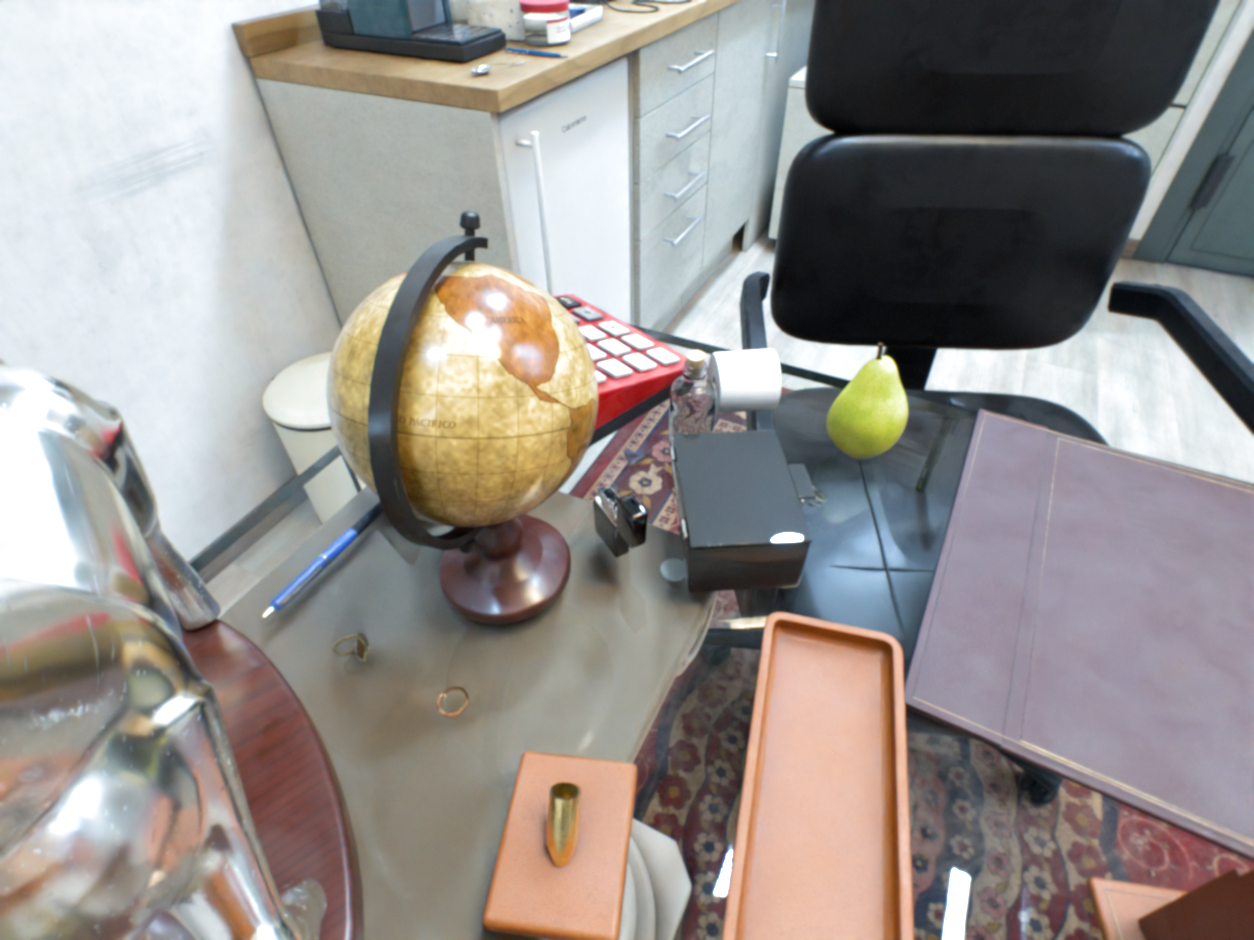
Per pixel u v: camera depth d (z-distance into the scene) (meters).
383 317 0.336
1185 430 1.784
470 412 0.327
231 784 0.218
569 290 1.446
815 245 0.968
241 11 1.176
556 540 0.518
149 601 0.238
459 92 1.042
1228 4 1.569
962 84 0.834
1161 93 0.830
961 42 0.806
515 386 0.334
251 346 1.390
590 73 1.277
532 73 1.077
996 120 0.863
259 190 1.304
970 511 0.544
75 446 0.287
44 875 0.162
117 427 0.318
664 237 1.806
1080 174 0.883
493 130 1.059
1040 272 0.957
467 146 1.097
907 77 0.834
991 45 0.805
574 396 0.361
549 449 0.355
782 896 0.351
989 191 0.901
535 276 1.309
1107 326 2.166
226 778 0.216
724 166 2.060
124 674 0.196
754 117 2.175
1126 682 0.435
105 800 0.175
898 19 0.801
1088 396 1.897
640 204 1.614
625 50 1.303
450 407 0.325
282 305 1.427
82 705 0.174
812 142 0.912
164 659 0.212
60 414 0.289
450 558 0.505
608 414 0.604
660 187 1.687
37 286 1.030
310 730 0.402
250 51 1.183
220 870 0.210
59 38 0.965
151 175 1.126
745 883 0.354
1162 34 0.791
